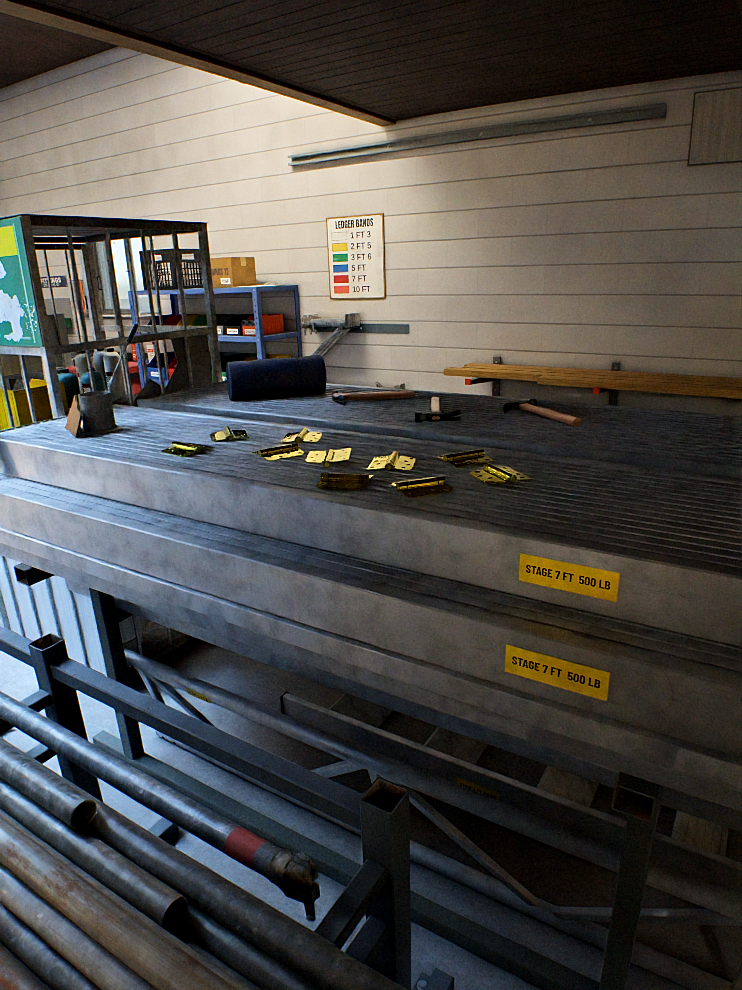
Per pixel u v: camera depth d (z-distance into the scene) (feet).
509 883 5.269
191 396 7.886
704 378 10.548
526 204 11.550
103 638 6.589
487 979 4.870
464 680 3.457
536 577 3.468
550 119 10.770
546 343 12.135
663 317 10.935
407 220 12.839
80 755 4.023
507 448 5.391
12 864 2.958
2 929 2.899
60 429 6.386
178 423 6.448
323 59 8.617
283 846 6.013
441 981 4.716
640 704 2.994
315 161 13.343
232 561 4.224
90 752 4.019
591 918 4.911
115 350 18.773
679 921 4.321
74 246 9.565
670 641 3.098
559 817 5.972
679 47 8.350
